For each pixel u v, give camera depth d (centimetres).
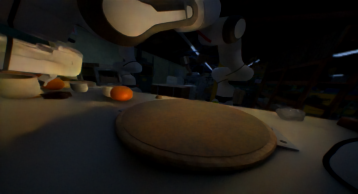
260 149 14.6
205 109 31.4
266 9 220.9
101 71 337.3
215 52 706.5
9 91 19.2
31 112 25.2
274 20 230.4
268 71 263.5
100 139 17.4
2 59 16.8
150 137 15.0
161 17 20.2
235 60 54.1
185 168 11.6
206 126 20.0
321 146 20.9
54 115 24.6
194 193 10.4
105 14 14.7
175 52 629.1
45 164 12.2
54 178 10.7
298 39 355.8
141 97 51.4
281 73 209.4
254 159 12.7
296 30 293.3
